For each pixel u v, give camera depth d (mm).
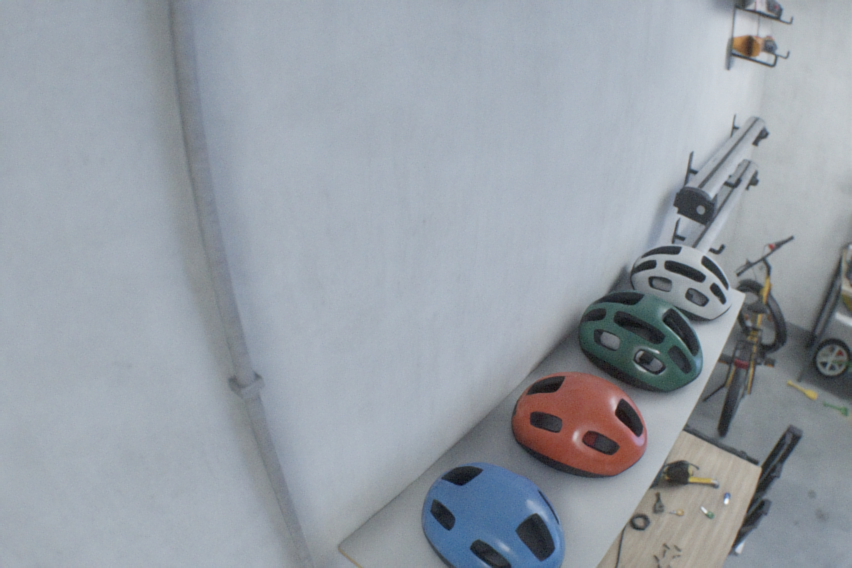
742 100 2011
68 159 258
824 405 2592
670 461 1351
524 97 611
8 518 278
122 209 301
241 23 313
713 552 1082
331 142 419
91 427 328
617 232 1065
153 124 296
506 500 614
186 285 361
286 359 470
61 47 226
